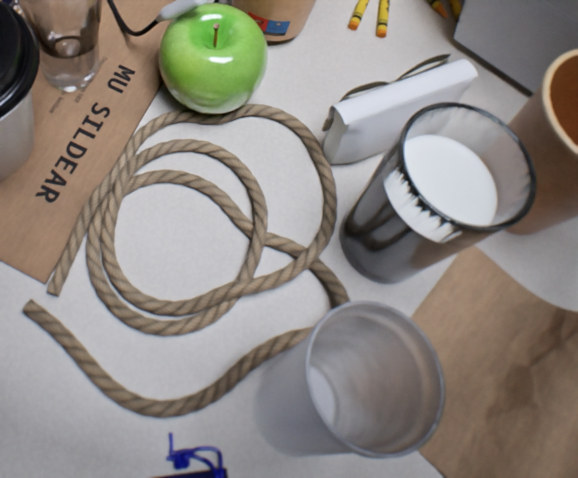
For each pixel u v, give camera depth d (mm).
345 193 480
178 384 401
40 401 390
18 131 417
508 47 519
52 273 431
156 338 414
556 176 393
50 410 387
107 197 455
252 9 518
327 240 445
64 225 446
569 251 470
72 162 472
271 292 436
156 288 431
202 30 473
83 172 468
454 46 565
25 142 444
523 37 501
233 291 417
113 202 444
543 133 389
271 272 443
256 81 469
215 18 475
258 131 503
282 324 425
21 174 463
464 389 412
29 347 405
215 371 407
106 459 376
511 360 419
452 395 409
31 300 414
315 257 435
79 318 417
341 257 453
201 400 386
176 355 410
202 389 391
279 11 510
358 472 383
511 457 377
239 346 416
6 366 399
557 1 458
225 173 481
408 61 552
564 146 370
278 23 520
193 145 482
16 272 430
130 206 462
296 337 378
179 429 388
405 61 552
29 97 413
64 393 393
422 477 385
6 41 370
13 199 453
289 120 501
